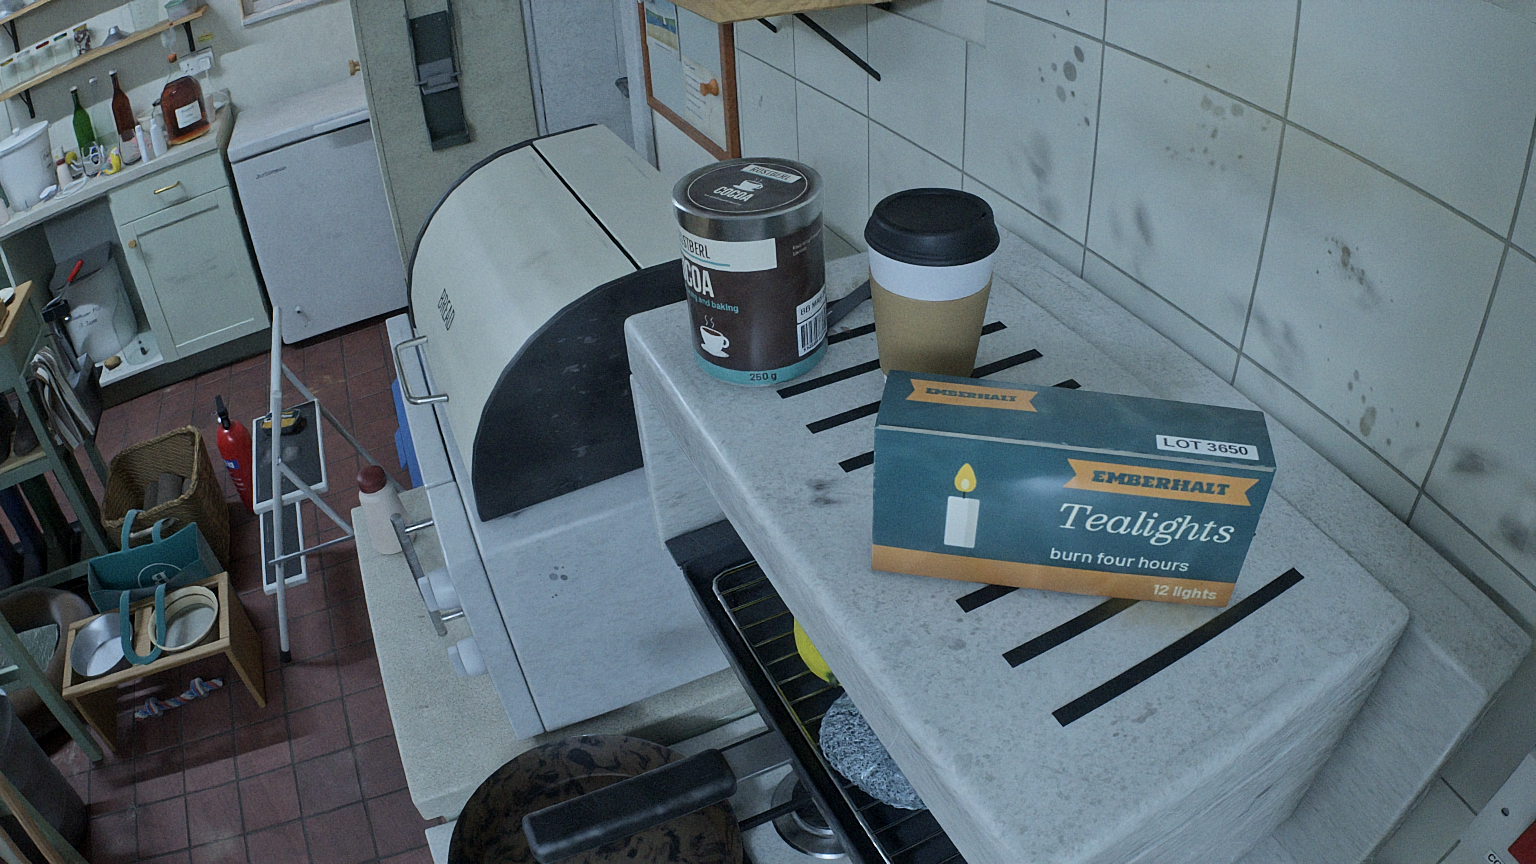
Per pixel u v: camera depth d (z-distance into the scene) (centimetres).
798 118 103.5
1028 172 70.3
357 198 311.9
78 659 180.4
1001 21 66.6
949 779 33.9
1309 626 37.5
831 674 57.1
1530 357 35.5
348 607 227.6
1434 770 37.6
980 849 32.7
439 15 212.7
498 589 79.3
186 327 305.5
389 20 207.6
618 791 53.0
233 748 189.7
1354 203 43.8
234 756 187.9
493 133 237.2
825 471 47.8
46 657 193.7
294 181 296.9
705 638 94.3
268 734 193.8
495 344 77.3
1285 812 46.8
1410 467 44.9
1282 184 48.3
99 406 236.0
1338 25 40.4
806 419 51.2
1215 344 57.6
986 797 32.7
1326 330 48.5
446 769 89.5
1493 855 37.5
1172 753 33.3
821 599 41.4
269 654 213.9
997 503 38.0
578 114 239.5
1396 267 42.4
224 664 210.4
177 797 176.5
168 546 205.1
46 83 270.7
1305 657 36.2
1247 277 53.2
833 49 91.3
